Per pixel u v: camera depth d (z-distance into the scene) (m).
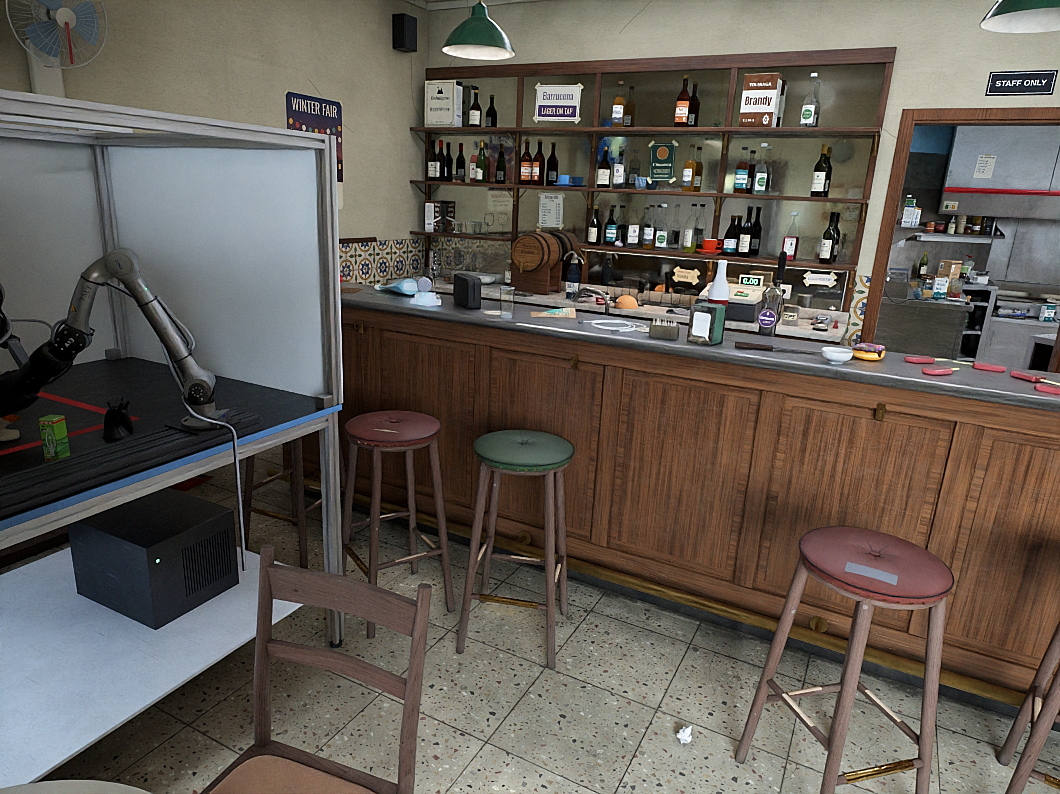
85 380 2.341
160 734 2.030
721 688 2.339
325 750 2.002
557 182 4.973
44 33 2.833
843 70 3.999
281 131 1.832
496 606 2.742
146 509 2.282
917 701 2.323
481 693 2.261
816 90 4.085
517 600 2.376
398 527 3.344
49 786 0.971
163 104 3.494
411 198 5.364
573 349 2.677
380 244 5.136
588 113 4.754
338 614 2.432
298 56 4.182
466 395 2.980
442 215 5.488
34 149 2.294
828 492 2.361
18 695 1.832
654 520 2.694
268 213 2.189
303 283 2.189
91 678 1.907
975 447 2.117
